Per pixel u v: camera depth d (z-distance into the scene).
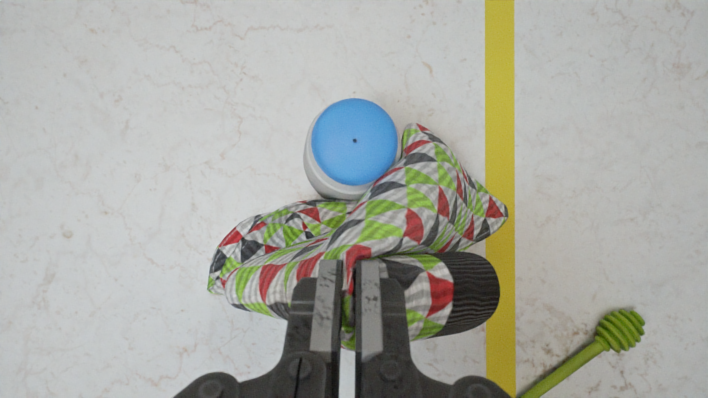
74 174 0.327
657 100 0.334
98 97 0.328
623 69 0.334
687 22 0.335
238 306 0.204
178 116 0.329
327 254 0.167
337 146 0.221
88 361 0.327
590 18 0.334
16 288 0.327
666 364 0.334
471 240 0.291
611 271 0.334
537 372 0.333
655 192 0.334
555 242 0.333
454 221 0.238
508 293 0.332
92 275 0.327
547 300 0.333
